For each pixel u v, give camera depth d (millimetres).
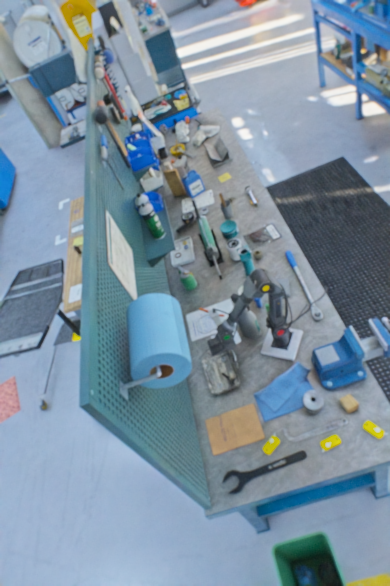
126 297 1372
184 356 1027
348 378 1554
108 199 1628
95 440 2817
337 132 4173
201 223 2153
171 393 1482
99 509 2500
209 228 2303
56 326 3712
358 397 1515
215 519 2247
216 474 1509
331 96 4658
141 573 2200
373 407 1474
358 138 3992
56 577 2332
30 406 3209
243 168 2720
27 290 2963
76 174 5583
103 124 2116
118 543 2337
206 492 1454
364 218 3291
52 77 2882
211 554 2146
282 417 1562
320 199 3599
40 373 3402
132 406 1063
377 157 3718
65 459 2801
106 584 2223
